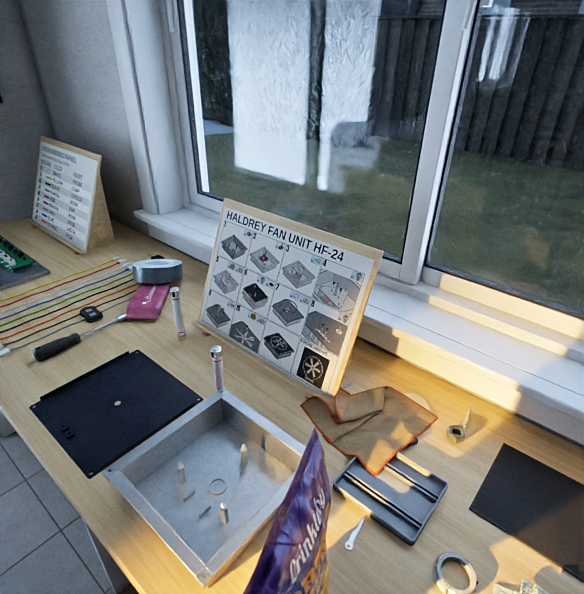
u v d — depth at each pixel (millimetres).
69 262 1379
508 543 641
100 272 1326
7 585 1347
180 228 1361
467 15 724
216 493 691
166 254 1444
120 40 1195
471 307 956
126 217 1626
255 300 969
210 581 539
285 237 908
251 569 601
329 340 855
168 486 704
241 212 982
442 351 863
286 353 923
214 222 1411
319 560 454
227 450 767
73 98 1528
